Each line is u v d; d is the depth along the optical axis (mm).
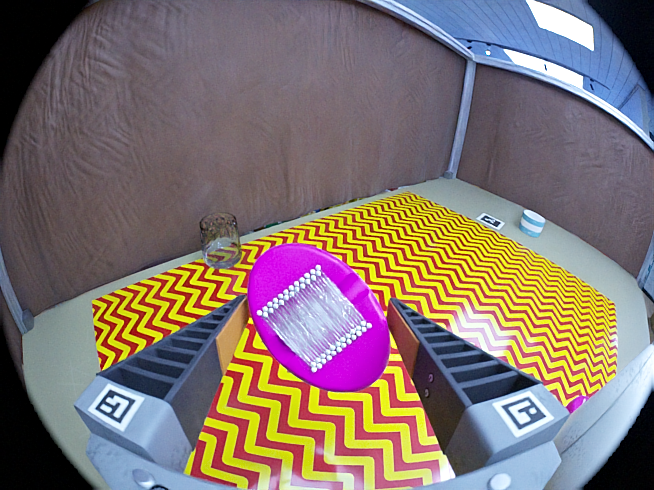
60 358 245
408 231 776
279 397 328
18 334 175
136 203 456
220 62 433
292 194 736
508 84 968
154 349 92
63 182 299
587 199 859
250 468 230
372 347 150
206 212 574
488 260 681
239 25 412
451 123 1199
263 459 245
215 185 563
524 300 540
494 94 1050
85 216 365
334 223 773
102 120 319
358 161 873
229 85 476
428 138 1094
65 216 325
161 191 483
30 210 235
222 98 480
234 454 242
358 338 151
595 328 439
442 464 246
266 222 729
